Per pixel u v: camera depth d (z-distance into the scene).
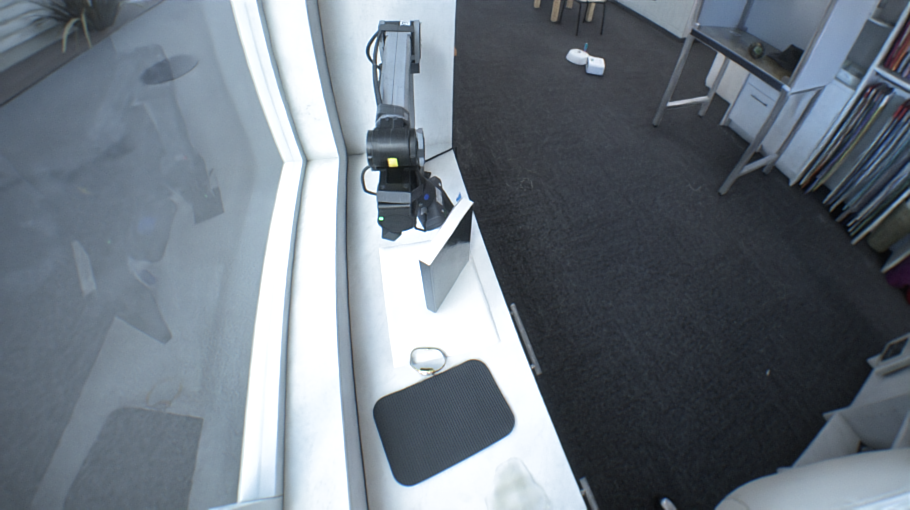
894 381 0.659
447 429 0.378
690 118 2.728
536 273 1.454
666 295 1.356
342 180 0.751
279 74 0.593
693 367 1.050
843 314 1.158
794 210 1.820
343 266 0.581
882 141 1.449
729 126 2.673
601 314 1.282
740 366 1.028
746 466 0.707
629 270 1.481
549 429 0.390
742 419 0.846
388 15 0.710
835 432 0.694
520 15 4.516
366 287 0.576
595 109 2.710
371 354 0.467
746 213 1.807
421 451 0.346
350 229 0.685
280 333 0.382
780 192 1.972
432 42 0.784
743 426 0.823
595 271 1.475
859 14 1.307
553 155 2.190
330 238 0.566
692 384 0.990
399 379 0.439
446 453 0.347
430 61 0.811
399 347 0.486
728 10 2.160
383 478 0.308
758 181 2.069
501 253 1.535
